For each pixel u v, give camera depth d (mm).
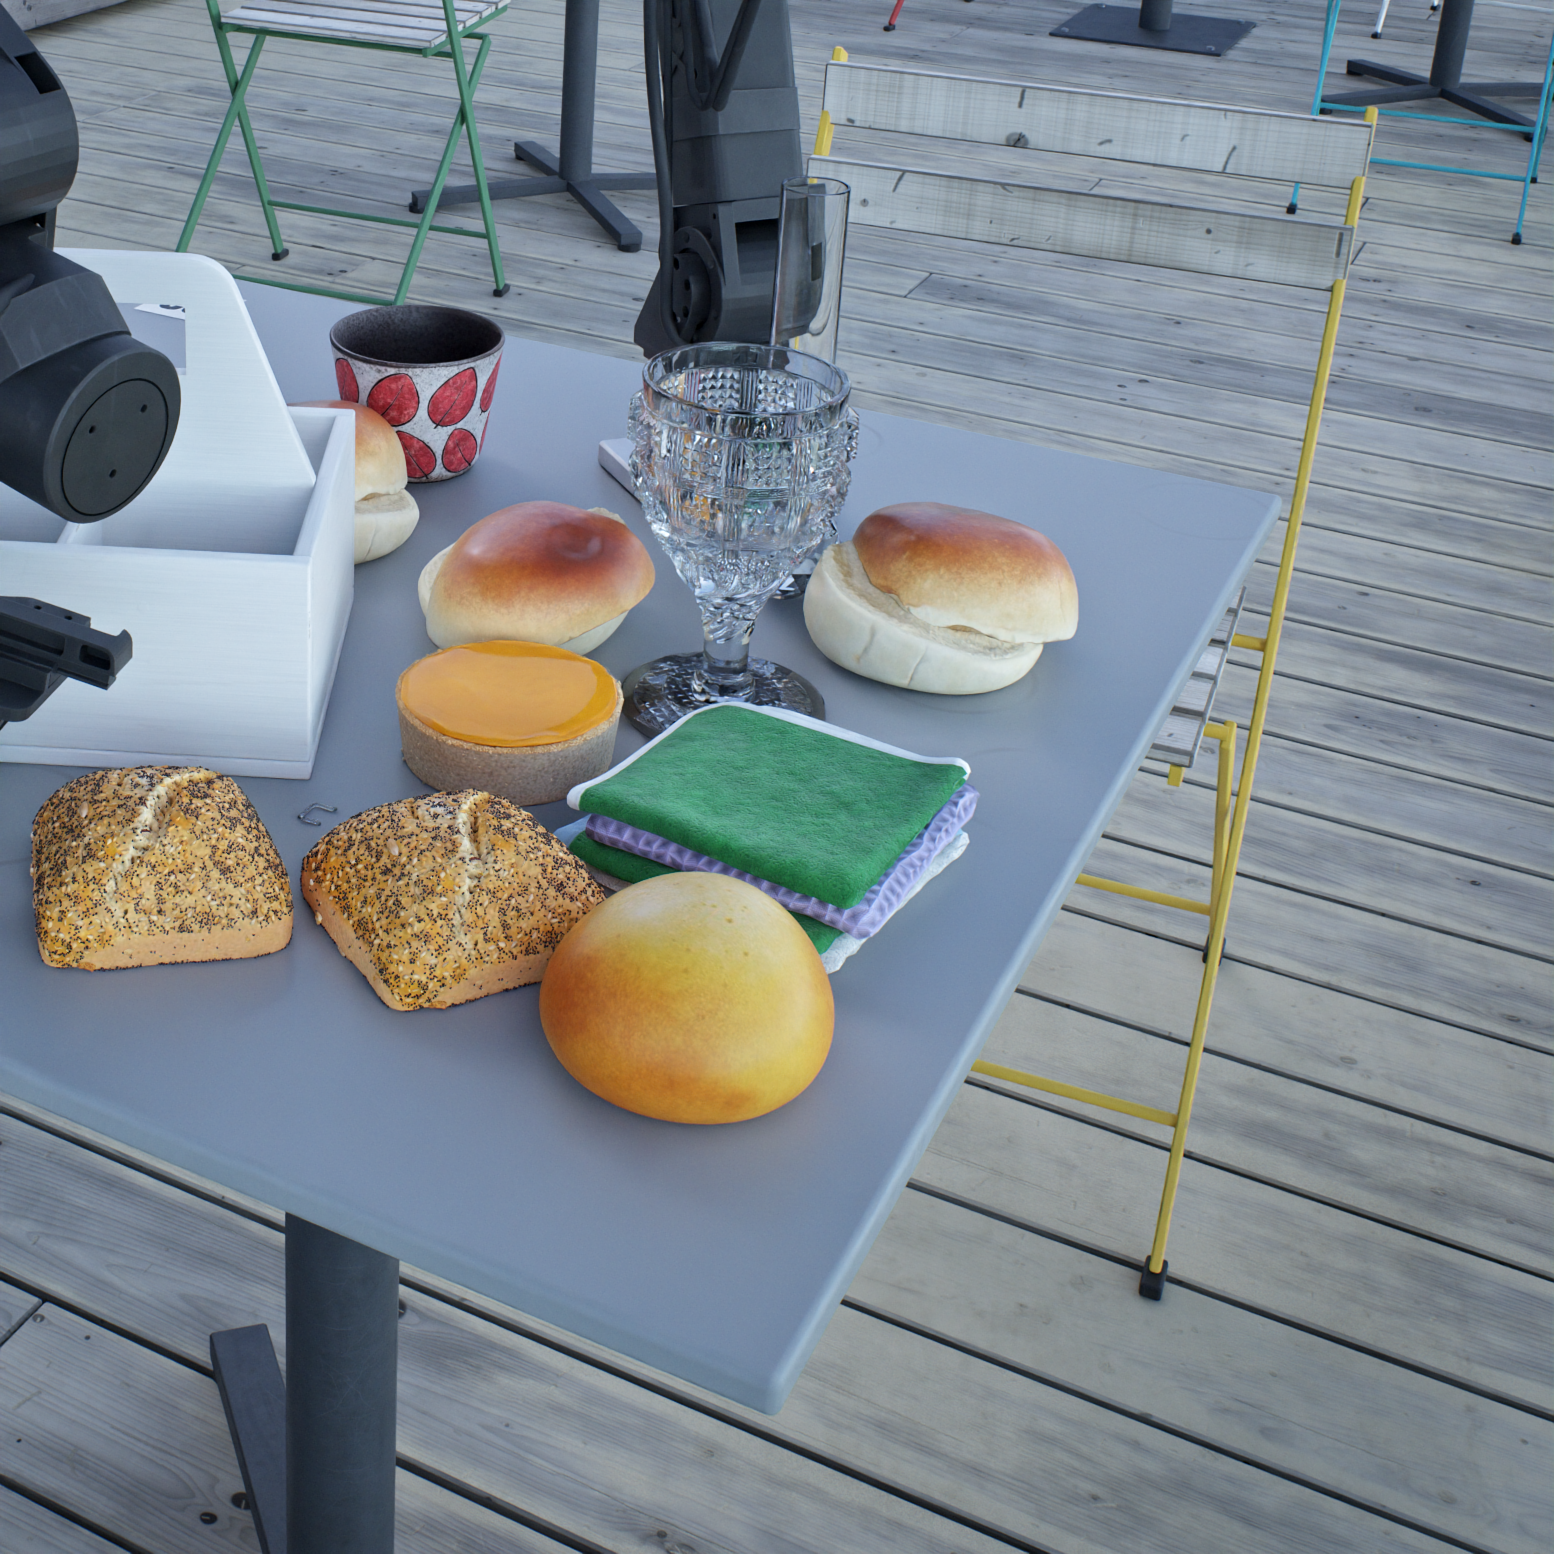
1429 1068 1936
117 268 927
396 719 965
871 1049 767
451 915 779
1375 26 5718
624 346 3519
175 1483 1516
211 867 801
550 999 744
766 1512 1502
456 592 987
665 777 860
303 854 870
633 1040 716
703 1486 1521
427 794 834
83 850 805
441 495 1178
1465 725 2478
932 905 845
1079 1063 1936
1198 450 3175
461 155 4496
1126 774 937
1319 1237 1747
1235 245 1729
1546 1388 1611
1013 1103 1886
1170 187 4369
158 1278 1688
